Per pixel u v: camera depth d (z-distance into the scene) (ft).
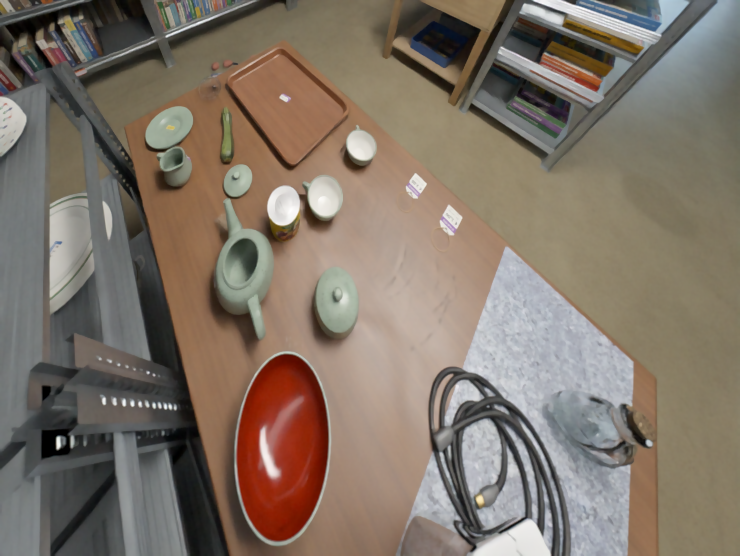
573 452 1.364
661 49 3.403
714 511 2.406
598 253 3.887
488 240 2.076
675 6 9.729
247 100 3.082
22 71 5.146
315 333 1.674
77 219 2.458
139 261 3.384
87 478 1.558
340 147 2.666
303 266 1.931
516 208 4.338
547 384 1.532
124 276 2.259
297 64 3.518
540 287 1.862
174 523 1.460
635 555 1.172
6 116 1.707
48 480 0.868
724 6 9.798
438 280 1.884
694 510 2.408
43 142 1.738
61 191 4.410
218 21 8.409
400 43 6.923
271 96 3.135
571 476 1.312
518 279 1.893
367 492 1.273
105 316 1.416
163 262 1.934
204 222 2.135
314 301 1.689
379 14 8.915
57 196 4.349
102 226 1.799
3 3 4.295
